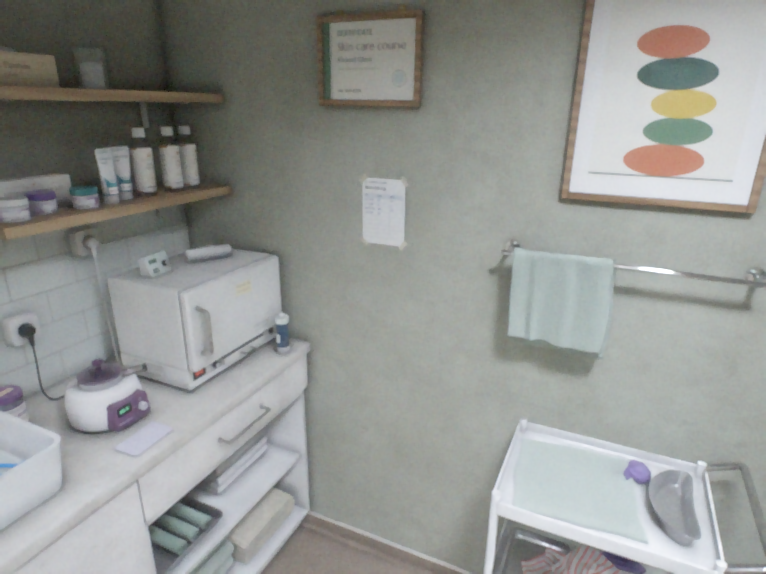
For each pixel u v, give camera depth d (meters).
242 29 1.633
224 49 1.684
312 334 1.899
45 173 1.488
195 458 1.447
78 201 1.386
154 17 1.735
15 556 1.003
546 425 1.605
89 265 1.648
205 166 1.870
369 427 1.919
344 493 2.085
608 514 1.246
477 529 1.849
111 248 1.711
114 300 1.576
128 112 1.701
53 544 1.085
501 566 1.480
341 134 1.598
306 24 1.536
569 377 1.525
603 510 1.258
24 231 1.221
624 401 1.476
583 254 1.399
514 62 1.326
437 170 1.502
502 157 1.412
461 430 1.747
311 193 1.712
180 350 1.515
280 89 1.641
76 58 1.518
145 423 1.414
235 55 1.674
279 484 2.191
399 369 1.779
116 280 1.542
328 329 1.859
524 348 1.557
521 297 1.424
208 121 1.802
